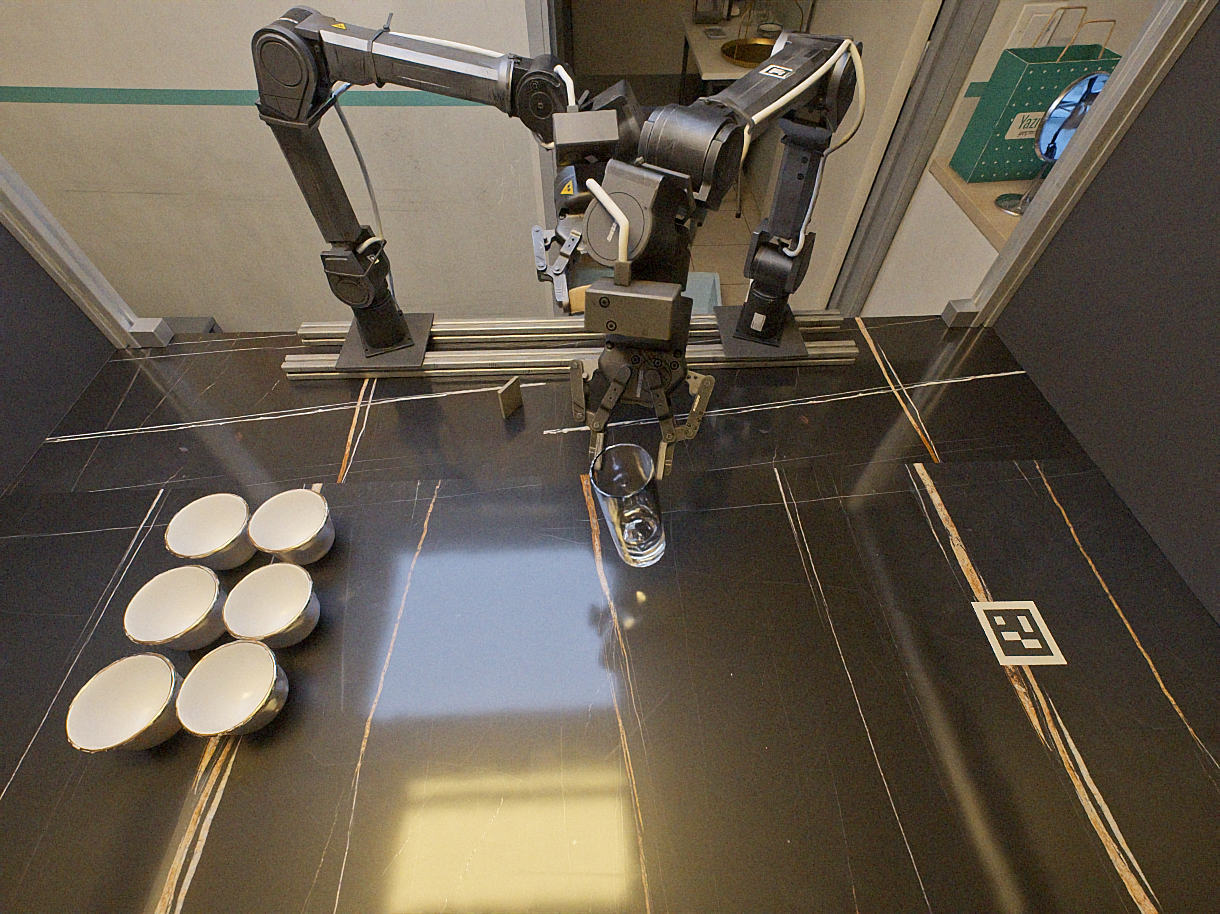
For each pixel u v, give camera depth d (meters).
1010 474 0.819
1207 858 0.540
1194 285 0.694
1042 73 1.132
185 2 1.113
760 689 0.629
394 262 1.559
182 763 0.583
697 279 2.348
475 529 0.756
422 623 0.675
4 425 0.795
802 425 0.877
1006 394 0.921
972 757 0.589
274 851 0.537
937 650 0.658
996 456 0.840
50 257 0.854
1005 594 0.702
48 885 0.524
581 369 0.521
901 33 1.353
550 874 0.526
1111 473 0.806
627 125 0.632
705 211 0.491
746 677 0.637
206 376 0.939
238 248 1.512
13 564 0.724
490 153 1.345
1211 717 0.617
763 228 0.832
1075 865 0.535
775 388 0.928
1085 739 0.601
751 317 0.923
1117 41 1.231
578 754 0.587
